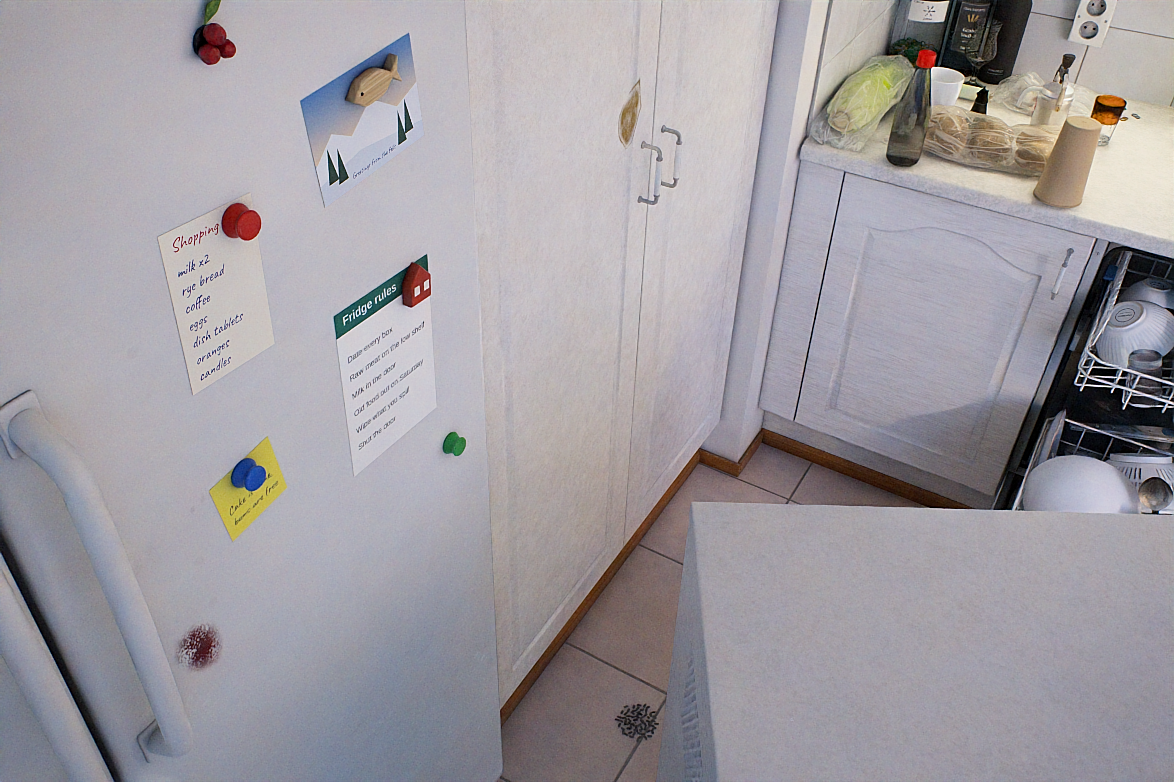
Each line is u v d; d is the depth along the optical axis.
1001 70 2.384
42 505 0.773
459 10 1.005
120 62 0.702
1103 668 1.108
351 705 1.300
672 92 1.647
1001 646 1.126
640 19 1.464
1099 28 2.276
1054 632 1.143
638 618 2.303
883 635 1.134
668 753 1.495
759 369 2.516
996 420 2.291
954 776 1.005
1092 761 1.022
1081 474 1.990
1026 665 1.108
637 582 2.383
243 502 0.975
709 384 2.398
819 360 2.450
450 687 1.552
